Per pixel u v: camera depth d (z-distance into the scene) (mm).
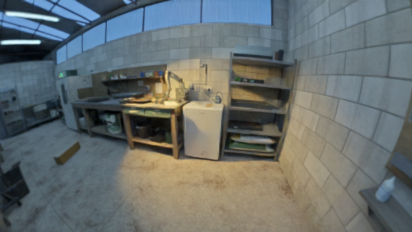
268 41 1681
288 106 1533
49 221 511
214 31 1798
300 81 1334
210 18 1816
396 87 221
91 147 1924
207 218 992
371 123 406
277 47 1679
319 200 752
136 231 785
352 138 556
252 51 1791
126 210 962
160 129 2273
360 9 312
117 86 2401
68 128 2615
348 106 610
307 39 1080
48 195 752
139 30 2097
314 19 867
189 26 1841
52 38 2124
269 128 1934
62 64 2741
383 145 305
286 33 1565
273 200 1148
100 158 1670
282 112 1582
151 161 1780
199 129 1732
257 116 2119
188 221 954
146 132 2002
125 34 2169
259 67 1852
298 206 1014
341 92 679
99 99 1944
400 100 203
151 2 1801
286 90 1750
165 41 1996
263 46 1727
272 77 1856
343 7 452
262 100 2014
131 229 791
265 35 1658
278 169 1651
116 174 1412
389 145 265
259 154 1856
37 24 1220
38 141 1684
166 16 1929
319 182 822
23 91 1851
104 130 2172
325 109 881
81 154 1665
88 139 2194
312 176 942
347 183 521
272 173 1579
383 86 307
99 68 2459
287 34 1567
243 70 1922
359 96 505
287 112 1562
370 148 396
